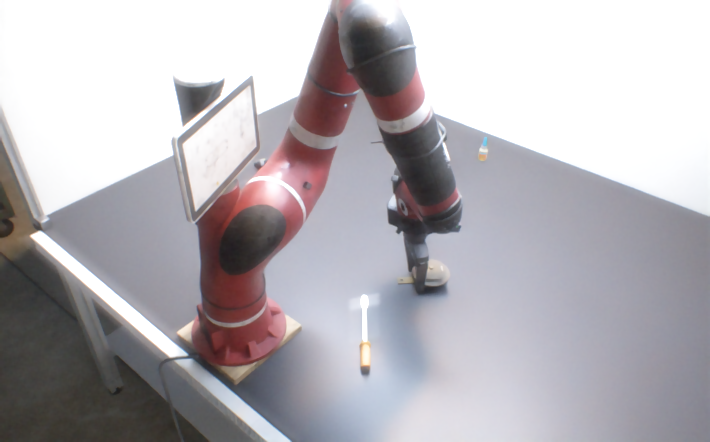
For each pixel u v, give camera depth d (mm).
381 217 1648
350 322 1332
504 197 1736
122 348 1932
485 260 1510
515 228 1618
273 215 1029
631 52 1607
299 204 1079
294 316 1343
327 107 1048
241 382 1196
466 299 1396
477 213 1671
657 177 1724
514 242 1570
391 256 1516
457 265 1492
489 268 1485
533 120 1904
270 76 2095
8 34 1365
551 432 1117
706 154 1604
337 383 1198
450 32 1952
